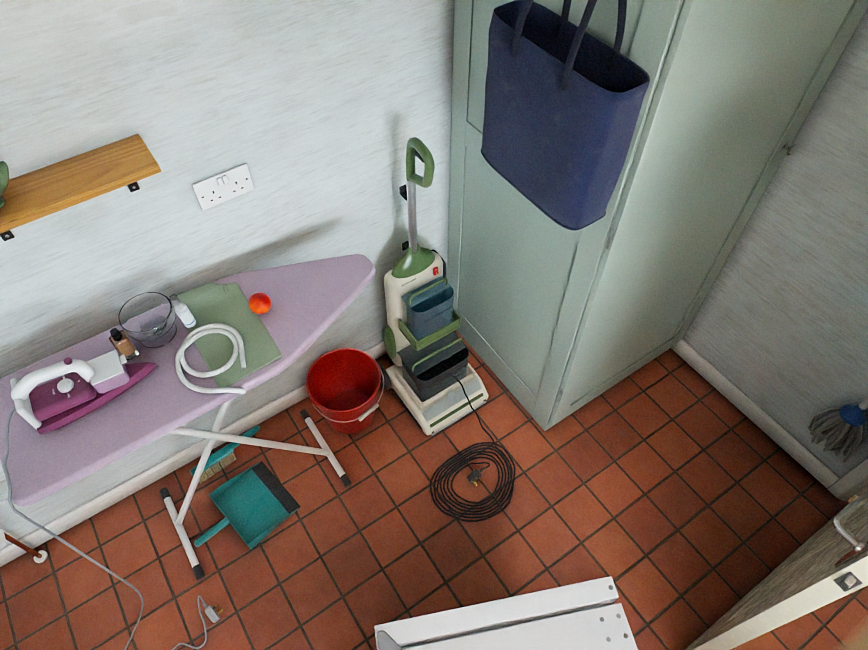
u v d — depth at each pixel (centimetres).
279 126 158.2
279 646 195.4
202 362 154.5
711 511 219.2
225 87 143.0
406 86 172.8
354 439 237.4
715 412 242.4
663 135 132.2
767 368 223.2
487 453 233.3
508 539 214.2
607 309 185.2
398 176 195.2
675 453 232.4
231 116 148.7
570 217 138.9
